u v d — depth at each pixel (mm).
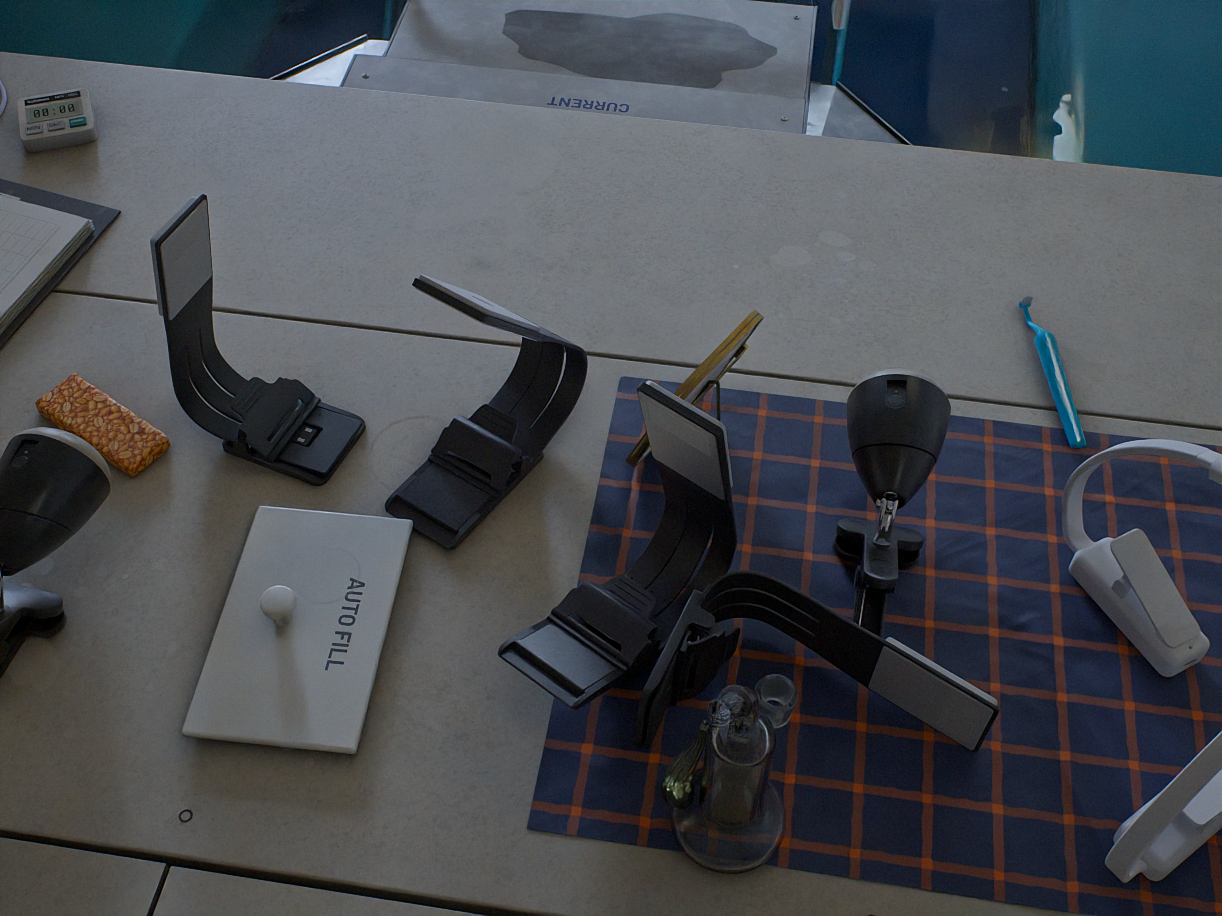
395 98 1419
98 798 931
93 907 885
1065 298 1241
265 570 1033
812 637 989
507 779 942
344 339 1203
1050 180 1344
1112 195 1331
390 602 1017
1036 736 964
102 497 1021
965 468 1115
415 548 1063
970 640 1013
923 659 935
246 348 1195
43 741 957
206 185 1331
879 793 936
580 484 1103
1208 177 1349
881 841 914
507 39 1701
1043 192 1333
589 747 956
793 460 1119
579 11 1740
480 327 1213
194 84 1432
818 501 1093
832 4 1729
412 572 1049
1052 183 1342
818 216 1309
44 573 1046
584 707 976
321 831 917
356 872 900
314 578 1029
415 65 1552
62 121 1357
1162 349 1202
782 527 1077
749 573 970
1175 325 1221
